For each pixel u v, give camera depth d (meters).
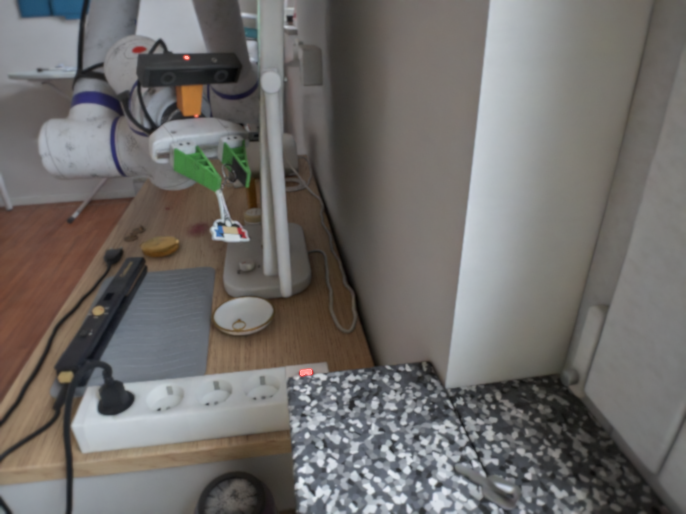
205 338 0.652
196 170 0.546
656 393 0.256
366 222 0.647
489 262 0.323
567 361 0.372
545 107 0.278
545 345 0.368
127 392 0.502
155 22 2.853
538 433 0.327
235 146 0.599
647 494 0.282
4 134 2.995
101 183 2.951
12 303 2.101
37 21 2.741
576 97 0.278
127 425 0.472
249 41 2.689
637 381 0.270
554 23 0.256
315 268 0.831
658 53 0.258
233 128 0.610
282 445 0.504
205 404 0.514
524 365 0.374
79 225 2.882
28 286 2.235
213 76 0.576
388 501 0.283
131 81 0.619
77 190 3.239
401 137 0.439
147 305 0.726
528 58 0.263
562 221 0.317
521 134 0.283
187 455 0.489
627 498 0.280
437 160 0.348
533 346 0.366
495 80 0.266
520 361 0.372
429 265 0.388
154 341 0.646
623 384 0.283
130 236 0.953
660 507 0.274
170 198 1.148
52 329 0.674
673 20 0.245
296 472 0.303
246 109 1.483
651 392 0.260
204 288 0.770
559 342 0.369
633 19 0.262
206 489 0.468
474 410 0.348
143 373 0.587
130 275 0.736
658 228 0.247
